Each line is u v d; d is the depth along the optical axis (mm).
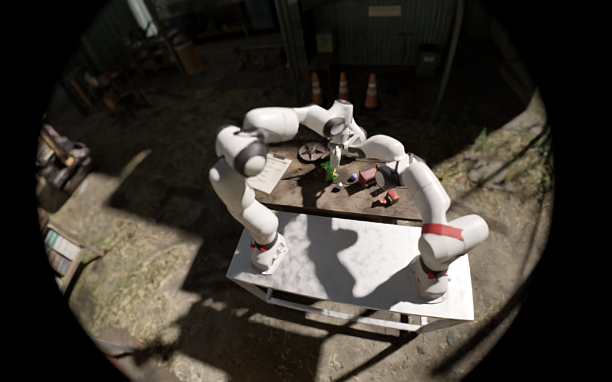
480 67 3247
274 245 1083
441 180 2162
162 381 1480
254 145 645
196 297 1893
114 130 4153
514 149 2201
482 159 2203
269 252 1074
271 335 1618
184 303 1874
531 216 1730
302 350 1522
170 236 2344
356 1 3072
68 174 2912
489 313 1394
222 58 5249
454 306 857
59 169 2831
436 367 1282
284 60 4485
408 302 909
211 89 4292
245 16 6033
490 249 1670
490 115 2567
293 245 1171
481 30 3775
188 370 1526
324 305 1689
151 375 1512
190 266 2088
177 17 5883
